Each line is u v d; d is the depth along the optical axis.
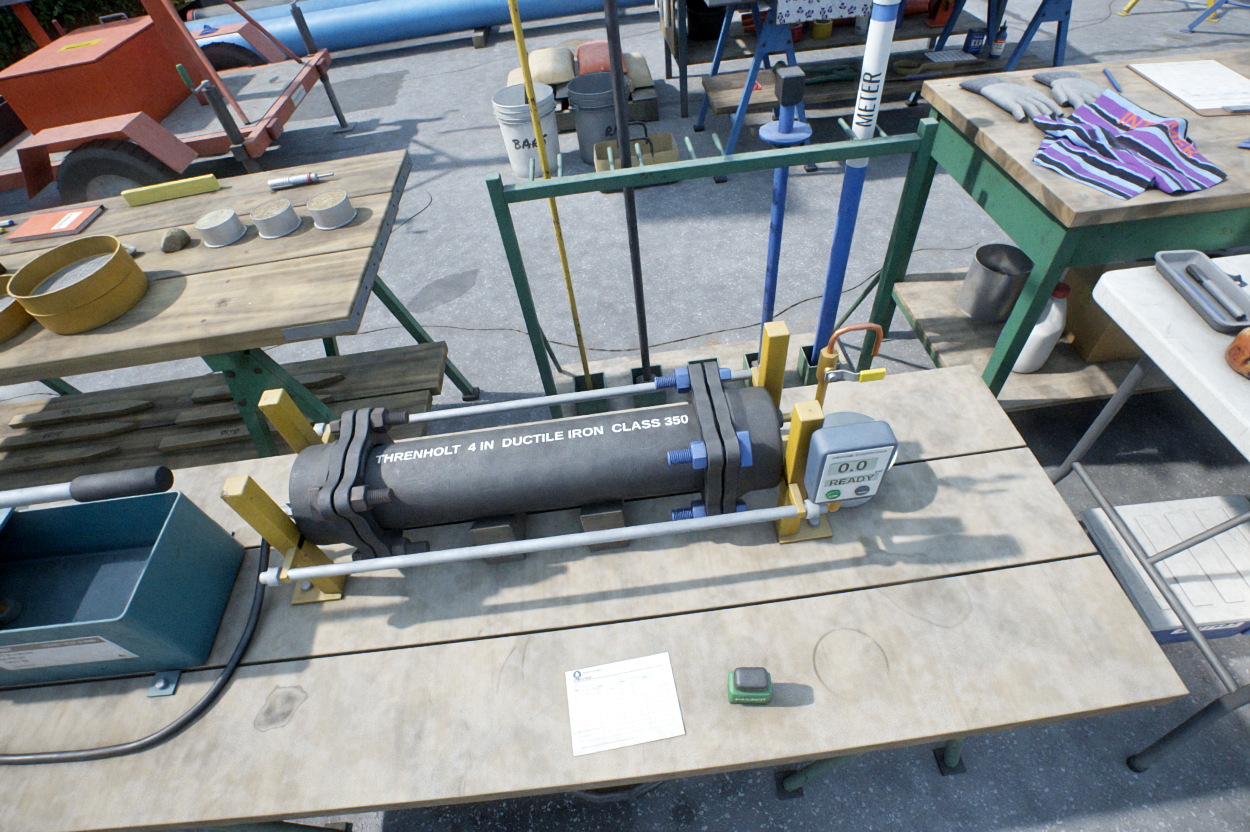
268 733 0.768
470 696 0.780
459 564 0.912
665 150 2.955
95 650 0.763
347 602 0.886
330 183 1.382
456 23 4.563
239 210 1.341
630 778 0.705
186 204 1.395
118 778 0.744
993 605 0.793
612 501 0.876
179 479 1.080
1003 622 0.776
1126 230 1.123
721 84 2.865
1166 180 1.039
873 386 1.072
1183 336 0.894
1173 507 1.290
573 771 0.710
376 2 4.489
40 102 2.617
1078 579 0.803
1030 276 1.213
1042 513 0.874
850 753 0.724
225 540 0.910
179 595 0.802
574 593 0.864
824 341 1.761
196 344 1.040
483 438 0.817
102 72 2.560
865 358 1.721
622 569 0.882
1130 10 3.915
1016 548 0.843
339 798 0.711
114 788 0.736
